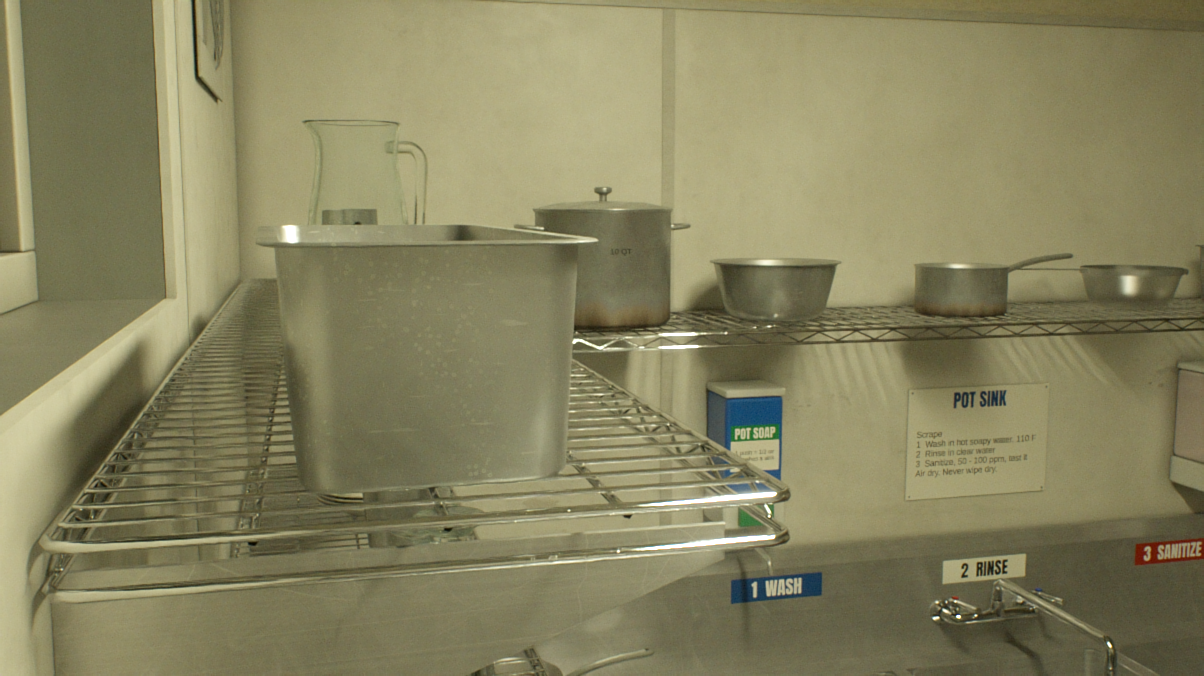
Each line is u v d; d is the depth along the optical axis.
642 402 0.786
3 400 0.508
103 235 1.007
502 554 0.554
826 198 2.287
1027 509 2.494
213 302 1.422
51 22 0.976
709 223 2.232
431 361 0.537
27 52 0.974
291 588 0.531
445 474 0.548
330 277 0.517
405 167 2.073
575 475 0.578
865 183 2.305
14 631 0.444
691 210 2.219
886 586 2.377
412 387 0.537
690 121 2.197
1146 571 2.538
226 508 1.524
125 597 0.472
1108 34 2.403
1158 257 2.500
